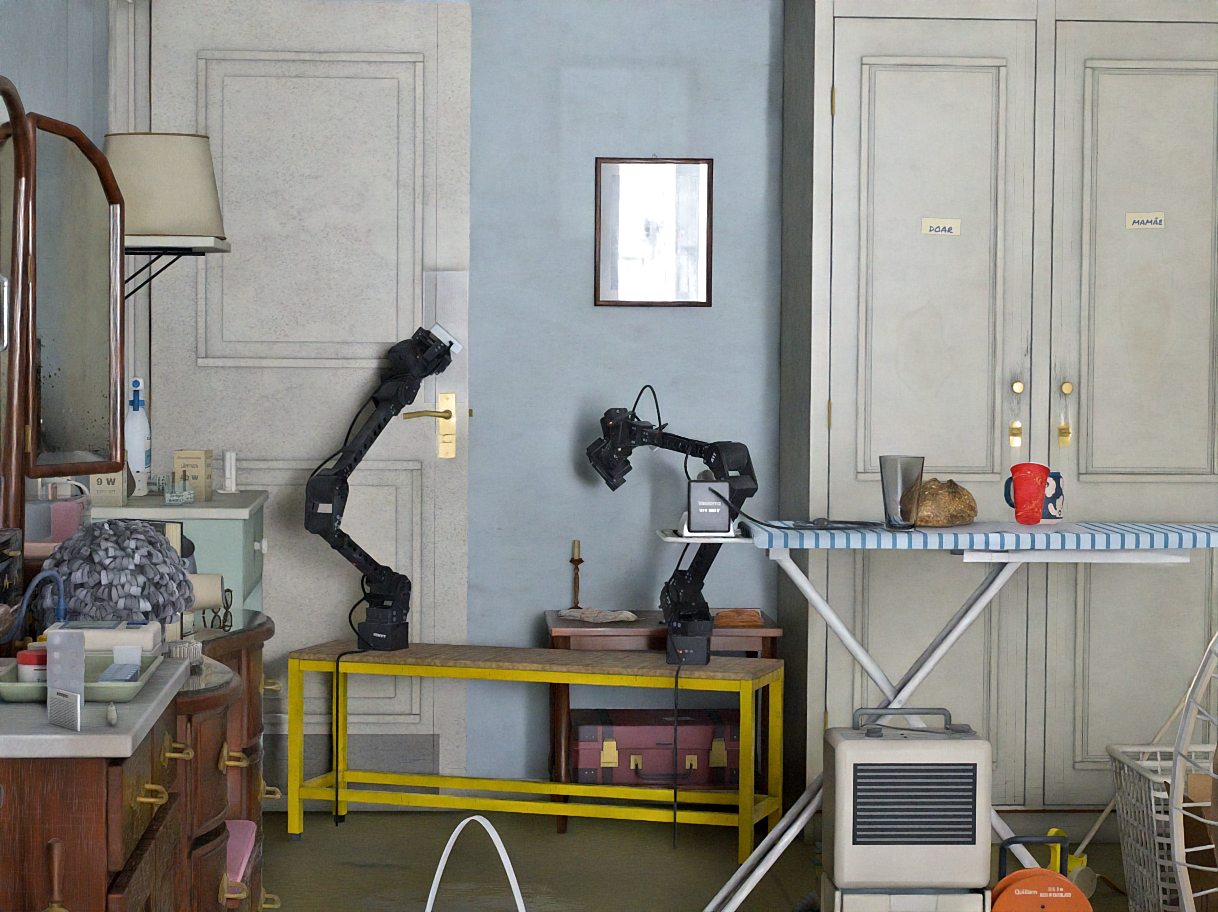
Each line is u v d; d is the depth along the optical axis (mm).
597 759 7022
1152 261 6804
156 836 3375
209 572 5556
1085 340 6795
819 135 6744
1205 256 6812
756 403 7389
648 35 7327
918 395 6784
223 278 7133
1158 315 6811
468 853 6695
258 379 7156
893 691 5540
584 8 7314
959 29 6753
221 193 7129
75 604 3778
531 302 7340
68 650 3207
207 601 4712
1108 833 6901
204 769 3845
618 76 7327
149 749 3318
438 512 7200
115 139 5642
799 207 7003
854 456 6785
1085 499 6824
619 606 7391
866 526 5468
